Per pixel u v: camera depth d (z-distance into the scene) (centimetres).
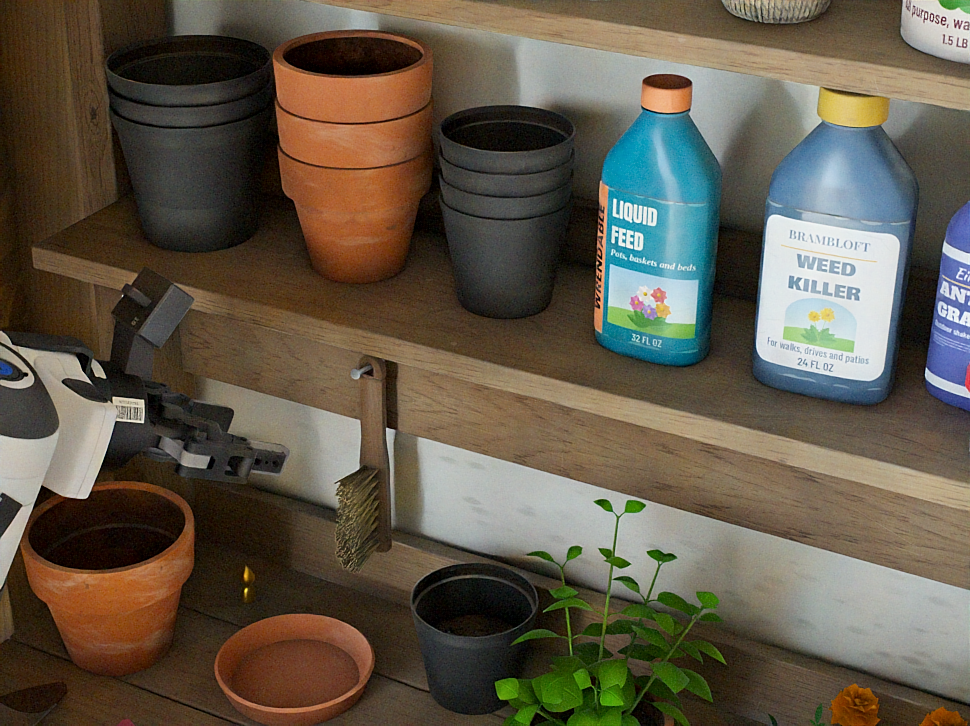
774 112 127.9
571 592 136.4
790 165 113.4
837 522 136.7
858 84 105.2
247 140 136.3
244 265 137.8
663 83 116.2
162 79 142.8
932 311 125.9
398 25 140.2
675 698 136.7
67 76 154.3
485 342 126.3
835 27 110.8
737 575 146.9
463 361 124.6
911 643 141.5
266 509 166.8
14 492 100.9
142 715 149.2
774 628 147.4
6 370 102.2
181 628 160.2
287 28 145.5
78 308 165.9
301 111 127.3
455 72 139.5
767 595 146.3
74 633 151.1
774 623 147.2
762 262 117.2
